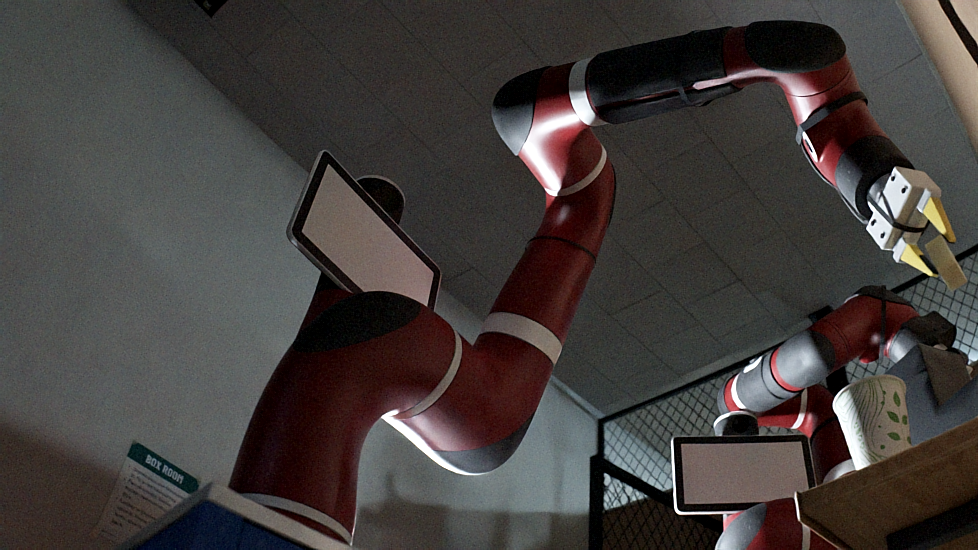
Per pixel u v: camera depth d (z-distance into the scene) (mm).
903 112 3031
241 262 2694
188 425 2145
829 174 903
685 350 3879
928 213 754
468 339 3599
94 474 1793
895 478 636
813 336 1173
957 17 838
